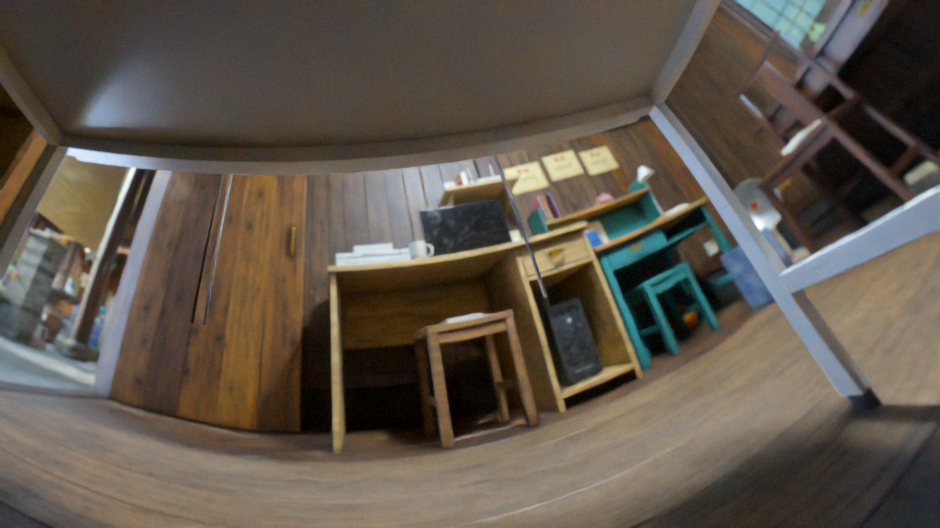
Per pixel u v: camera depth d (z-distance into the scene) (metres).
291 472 0.396
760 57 1.003
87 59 0.522
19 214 0.457
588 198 1.762
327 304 1.461
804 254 0.560
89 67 0.532
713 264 1.032
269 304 1.296
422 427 0.767
